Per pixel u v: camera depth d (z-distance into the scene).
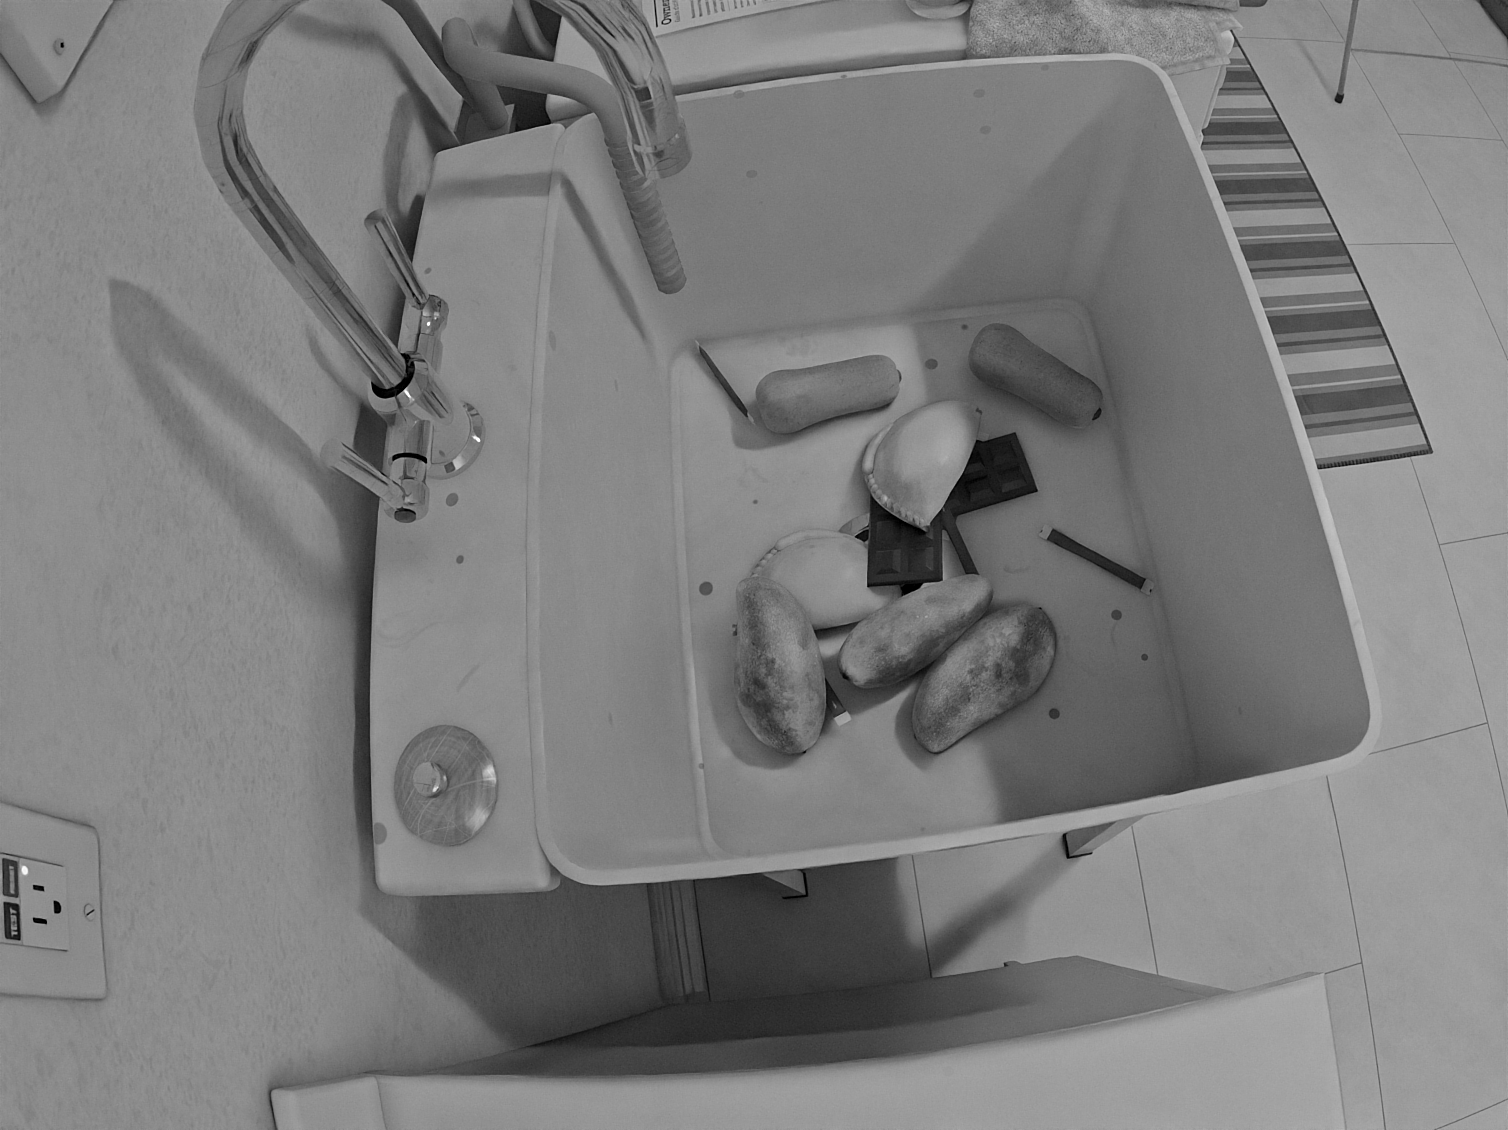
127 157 0.316
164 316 0.359
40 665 0.256
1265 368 0.604
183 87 0.355
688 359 0.941
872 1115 0.431
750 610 0.778
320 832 0.460
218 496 0.407
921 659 0.779
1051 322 0.965
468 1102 0.419
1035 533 0.882
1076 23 0.689
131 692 0.316
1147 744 0.815
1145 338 0.818
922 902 1.276
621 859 0.557
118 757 0.298
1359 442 1.547
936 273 0.909
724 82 0.704
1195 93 0.787
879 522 0.856
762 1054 0.577
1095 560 0.867
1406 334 1.639
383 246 0.474
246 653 0.418
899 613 0.779
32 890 0.219
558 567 0.566
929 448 0.843
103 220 0.303
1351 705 0.537
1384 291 1.673
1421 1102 1.160
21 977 0.199
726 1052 0.600
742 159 0.737
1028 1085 0.438
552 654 0.534
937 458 0.840
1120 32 0.708
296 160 0.489
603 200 0.731
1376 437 1.552
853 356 0.945
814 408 0.878
